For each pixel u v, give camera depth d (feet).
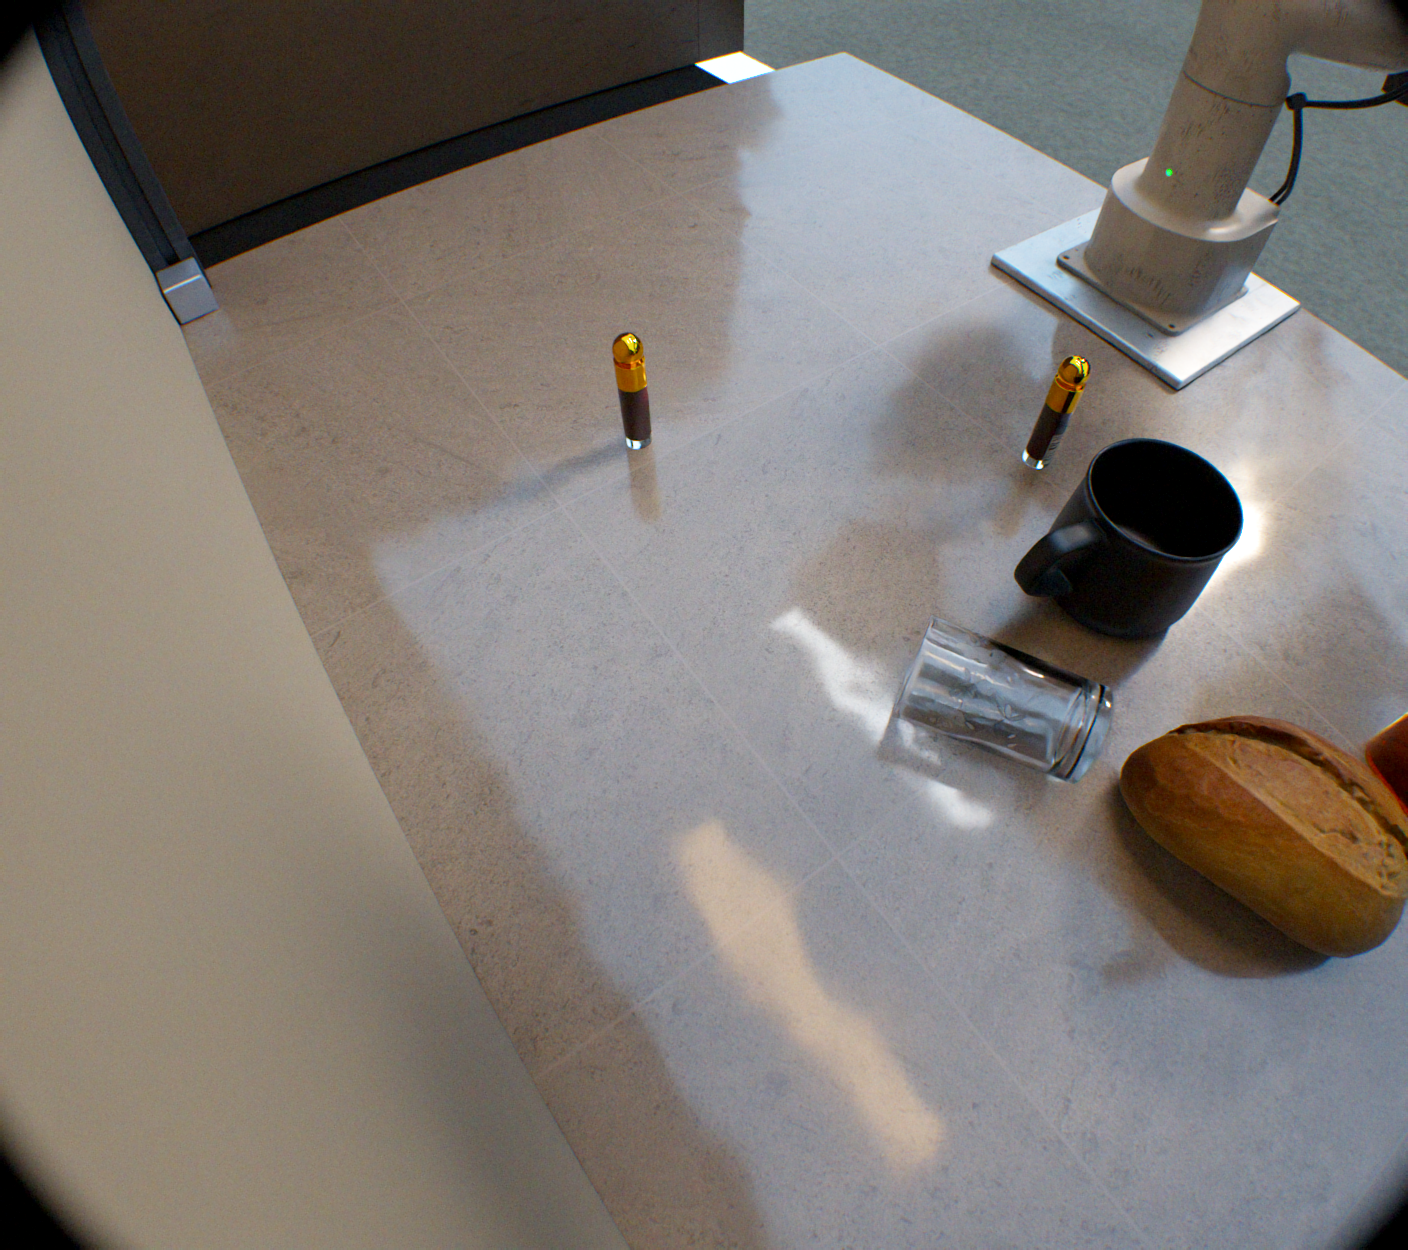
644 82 8.575
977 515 1.707
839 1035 1.150
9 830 0.309
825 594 1.592
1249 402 1.923
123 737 0.481
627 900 1.261
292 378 1.974
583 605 1.579
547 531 1.685
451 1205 0.540
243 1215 0.306
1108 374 1.971
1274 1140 1.040
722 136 2.670
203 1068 0.354
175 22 5.590
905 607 1.574
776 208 2.397
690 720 1.438
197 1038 0.366
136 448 0.919
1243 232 1.884
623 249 2.273
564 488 1.753
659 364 1.985
